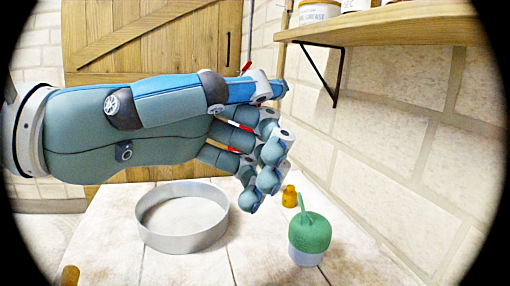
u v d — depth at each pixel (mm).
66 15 1187
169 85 186
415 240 381
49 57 1268
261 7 1164
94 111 170
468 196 295
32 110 147
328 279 377
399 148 422
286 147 219
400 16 221
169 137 235
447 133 330
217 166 279
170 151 246
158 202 547
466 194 298
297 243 389
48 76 1300
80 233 423
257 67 1243
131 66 1405
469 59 286
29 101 149
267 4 1079
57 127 155
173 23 1399
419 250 371
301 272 390
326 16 455
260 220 525
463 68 300
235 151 1190
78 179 186
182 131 238
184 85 189
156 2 1328
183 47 1465
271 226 508
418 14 200
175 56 1468
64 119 157
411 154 397
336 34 366
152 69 1450
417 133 384
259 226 505
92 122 170
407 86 400
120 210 513
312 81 717
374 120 481
